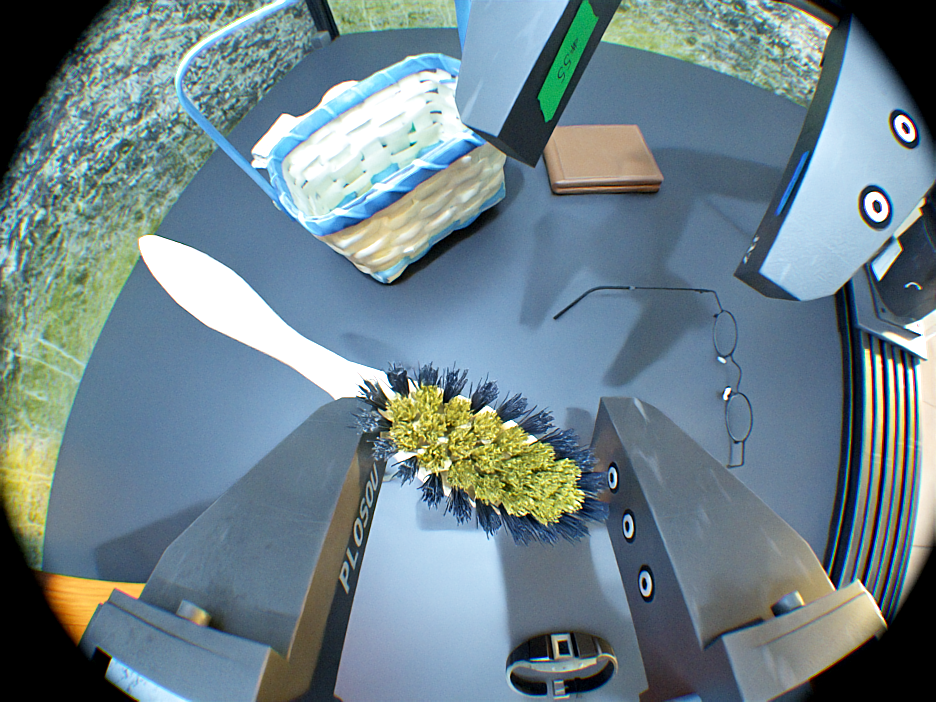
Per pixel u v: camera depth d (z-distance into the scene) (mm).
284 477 73
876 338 224
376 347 305
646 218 326
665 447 82
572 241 324
